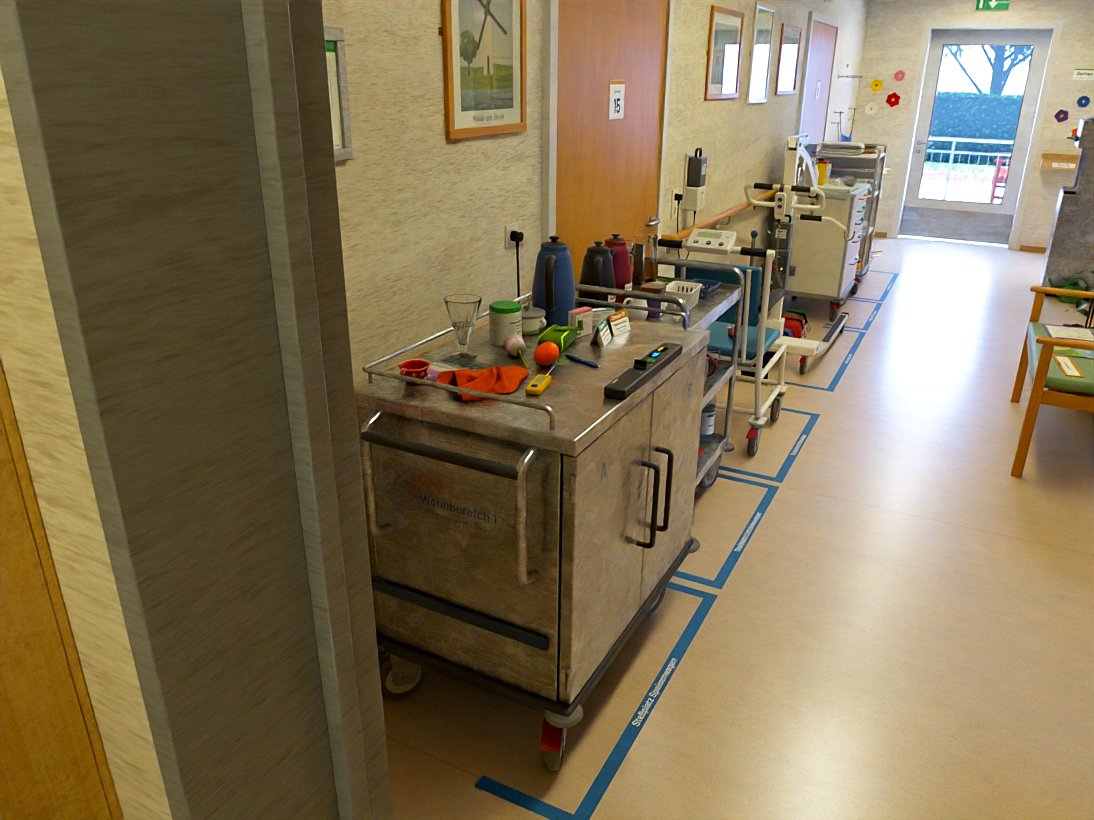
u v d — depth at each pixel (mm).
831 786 2076
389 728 2253
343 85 1958
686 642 2607
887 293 6815
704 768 2131
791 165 4586
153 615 506
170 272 472
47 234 414
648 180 3815
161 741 544
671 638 2626
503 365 2139
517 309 2258
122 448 465
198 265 488
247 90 495
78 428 483
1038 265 7925
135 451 473
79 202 415
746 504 3448
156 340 472
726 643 2604
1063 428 4218
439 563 2037
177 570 517
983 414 4386
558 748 1983
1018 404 4525
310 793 685
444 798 2035
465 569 2001
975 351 5397
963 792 2056
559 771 2119
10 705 544
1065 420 4318
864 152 6620
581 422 1795
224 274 507
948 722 2284
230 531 551
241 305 523
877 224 9181
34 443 514
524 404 1767
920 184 9071
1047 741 2215
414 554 2070
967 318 6136
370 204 2153
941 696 2381
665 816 1990
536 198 2942
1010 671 2481
